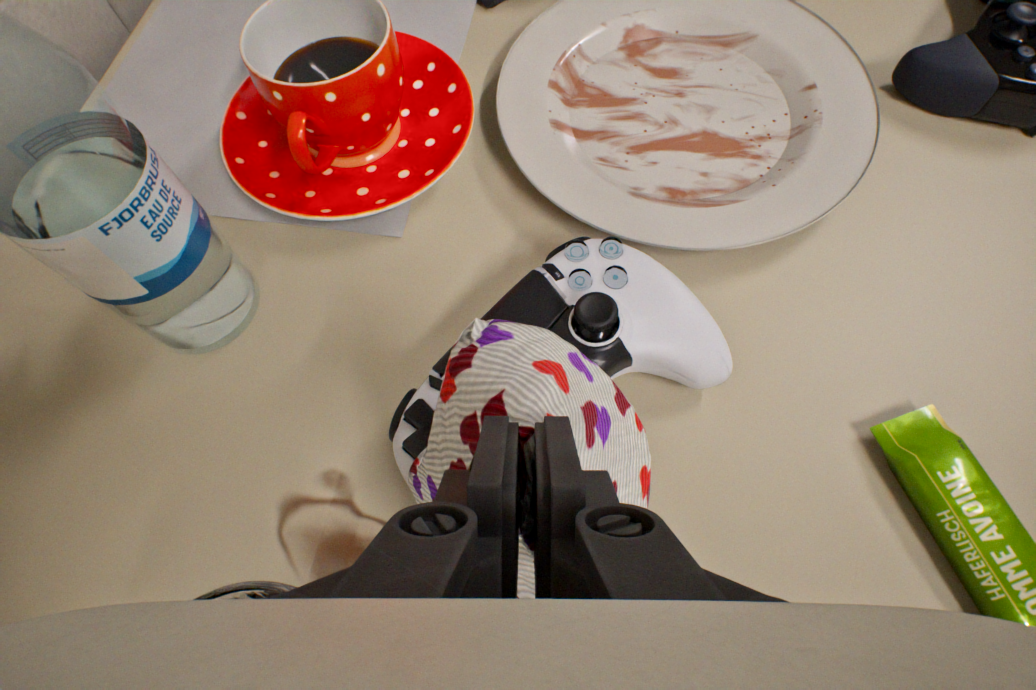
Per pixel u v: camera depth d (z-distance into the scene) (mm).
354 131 327
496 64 410
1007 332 312
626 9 404
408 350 321
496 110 365
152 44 430
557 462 96
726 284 331
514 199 361
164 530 285
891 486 281
